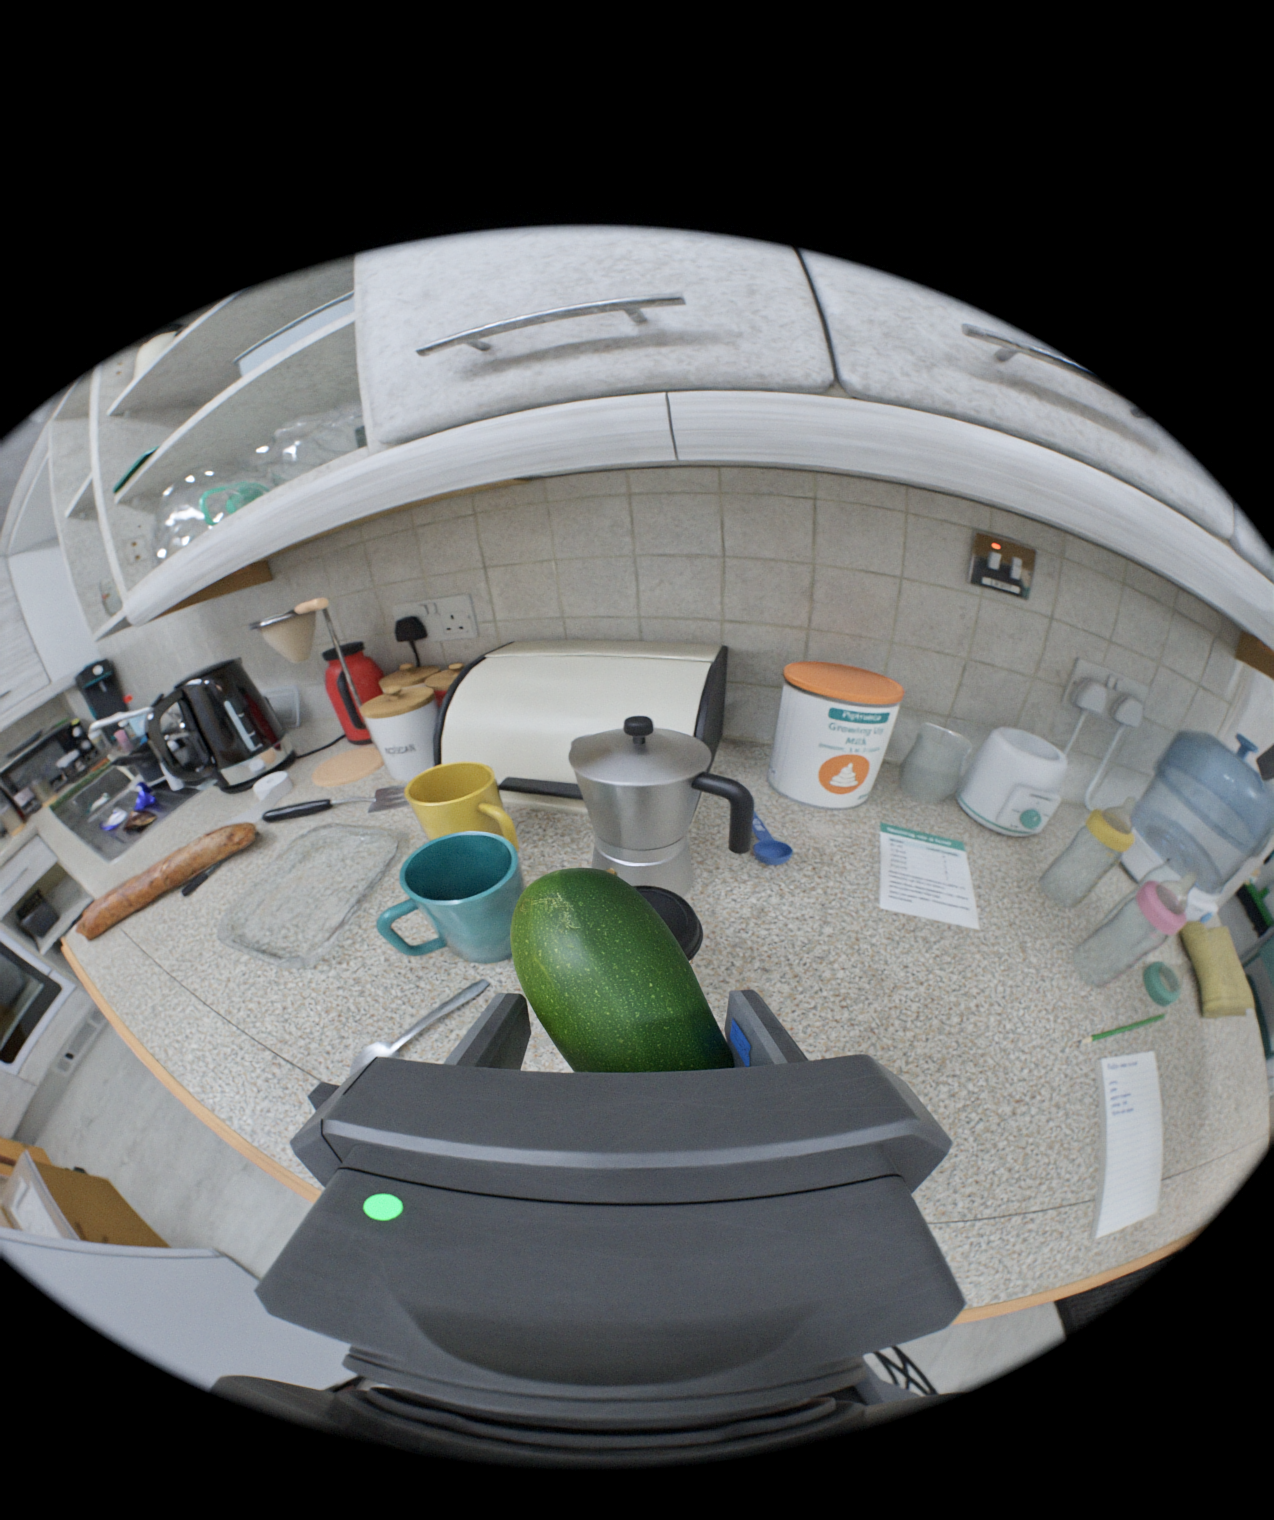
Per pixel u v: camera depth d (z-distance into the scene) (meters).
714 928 0.355
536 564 0.486
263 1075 0.256
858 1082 0.059
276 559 0.544
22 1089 0.547
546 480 0.379
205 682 0.485
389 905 0.401
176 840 0.535
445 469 0.191
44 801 0.822
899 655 0.430
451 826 0.386
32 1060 0.648
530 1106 0.062
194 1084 0.239
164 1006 0.301
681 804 0.294
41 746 0.821
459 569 0.516
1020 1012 0.240
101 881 0.470
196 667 0.843
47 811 0.802
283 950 0.360
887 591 0.373
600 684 0.448
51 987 0.823
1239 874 0.331
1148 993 0.200
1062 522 0.095
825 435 0.118
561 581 0.500
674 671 0.438
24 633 0.581
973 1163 0.157
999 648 0.358
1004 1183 0.134
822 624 0.440
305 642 0.463
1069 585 0.242
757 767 0.547
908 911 0.342
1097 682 0.300
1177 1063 0.129
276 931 0.380
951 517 0.260
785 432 0.125
